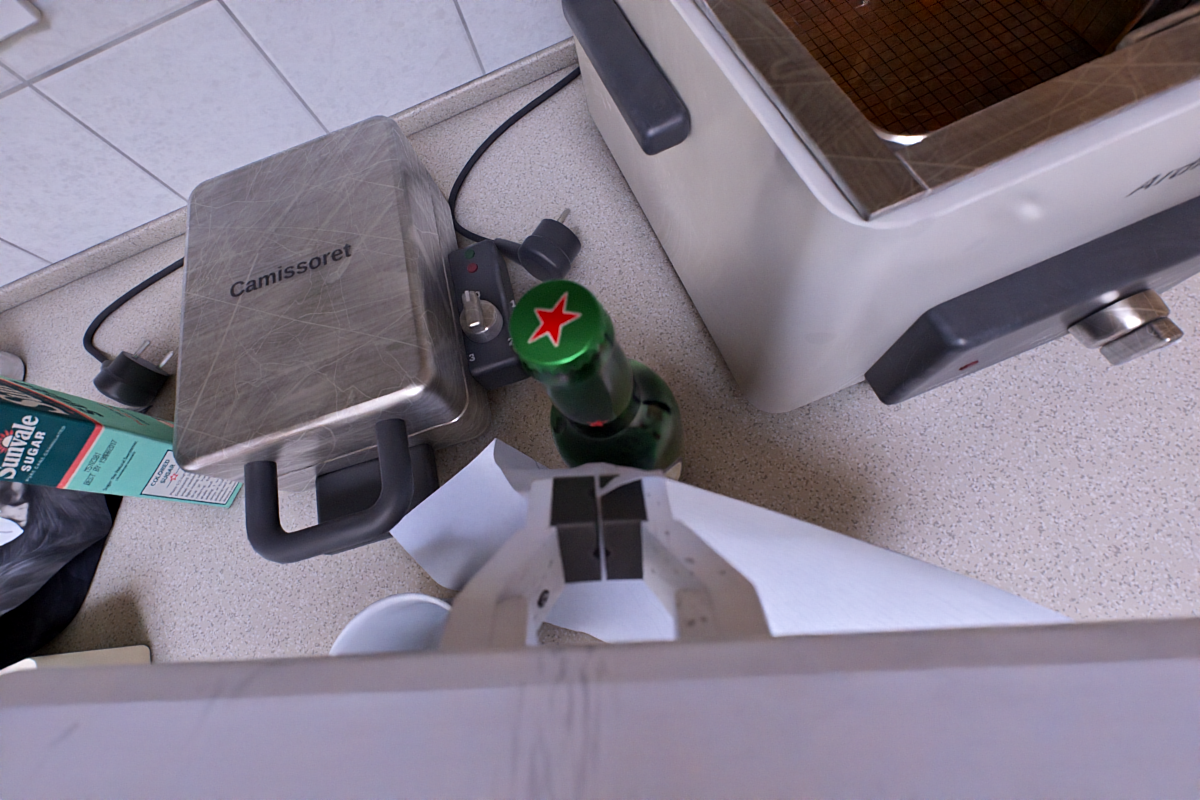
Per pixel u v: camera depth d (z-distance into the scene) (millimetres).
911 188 133
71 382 453
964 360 224
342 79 415
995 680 60
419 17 392
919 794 52
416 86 439
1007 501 280
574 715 61
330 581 342
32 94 358
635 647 69
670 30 194
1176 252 199
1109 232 206
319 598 339
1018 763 53
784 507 301
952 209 135
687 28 179
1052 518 273
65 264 479
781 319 207
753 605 80
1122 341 231
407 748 60
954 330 206
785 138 152
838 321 189
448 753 59
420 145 467
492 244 348
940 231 145
